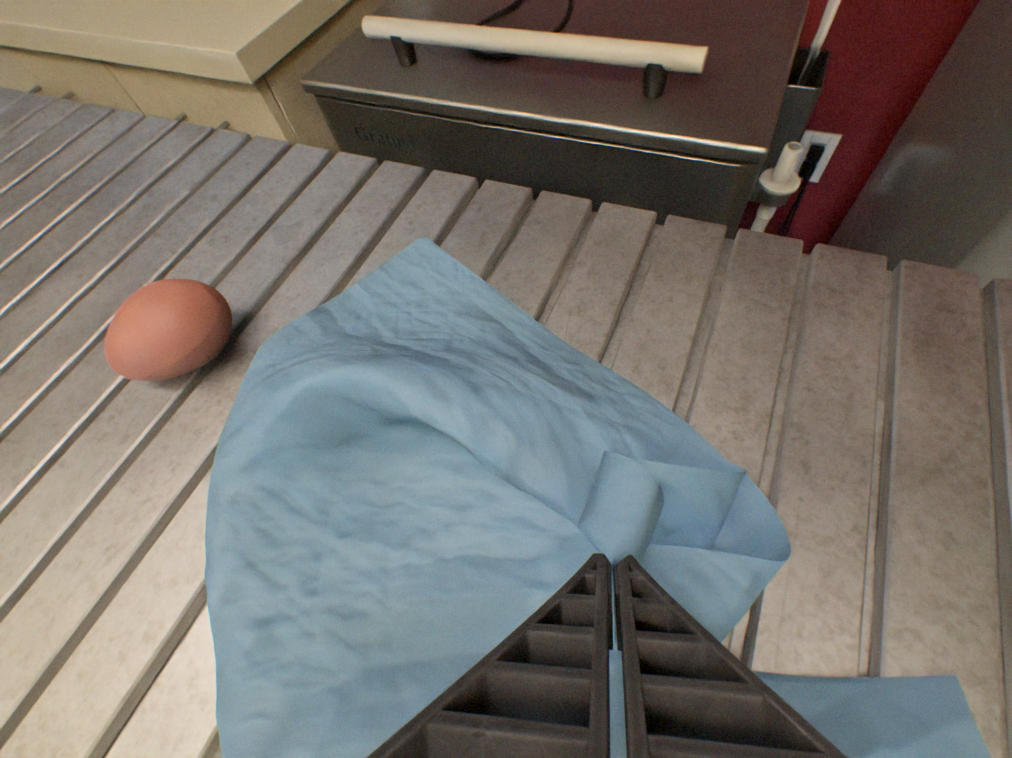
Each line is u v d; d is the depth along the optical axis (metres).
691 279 0.326
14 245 0.428
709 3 0.649
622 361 0.299
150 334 0.285
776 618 0.220
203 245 0.400
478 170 0.663
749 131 0.501
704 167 0.526
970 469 0.244
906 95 0.881
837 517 0.239
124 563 0.267
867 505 0.240
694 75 0.565
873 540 0.243
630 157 0.552
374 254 0.372
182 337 0.293
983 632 0.209
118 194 0.451
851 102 0.925
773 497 0.250
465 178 0.408
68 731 0.227
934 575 0.222
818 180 1.066
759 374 0.284
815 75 0.698
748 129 0.503
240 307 0.358
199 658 0.237
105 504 0.286
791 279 0.317
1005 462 0.246
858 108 0.928
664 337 0.305
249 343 0.339
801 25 0.599
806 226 1.174
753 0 0.640
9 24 0.748
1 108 0.569
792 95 0.645
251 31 0.634
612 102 0.554
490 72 0.617
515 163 0.627
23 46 0.782
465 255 0.361
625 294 0.328
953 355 0.277
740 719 0.078
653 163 0.546
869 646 0.220
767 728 0.077
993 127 0.510
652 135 0.520
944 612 0.214
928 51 0.819
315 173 0.442
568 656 0.098
